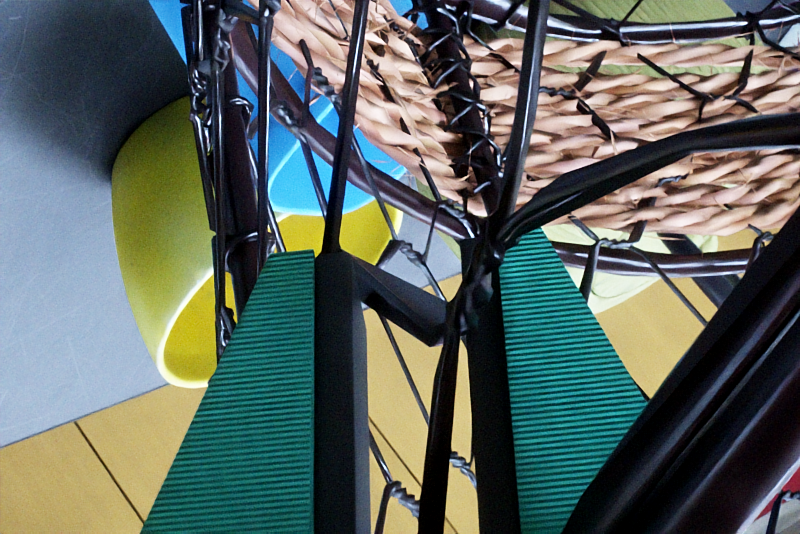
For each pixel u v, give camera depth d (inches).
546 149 12.44
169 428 91.15
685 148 2.95
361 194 21.85
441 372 3.58
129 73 24.21
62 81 23.37
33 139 23.96
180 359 25.88
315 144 10.49
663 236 26.68
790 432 2.66
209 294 26.90
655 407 2.98
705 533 2.80
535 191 12.19
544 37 3.48
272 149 19.82
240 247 7.02
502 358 3.74
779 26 13.99
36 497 85.45
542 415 3.58
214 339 26.62
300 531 3.45
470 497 95.87
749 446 2.69
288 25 10.04
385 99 11.15
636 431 3.02
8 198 24.66
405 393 98.81
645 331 109.43
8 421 29.73
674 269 12.55
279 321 3.85
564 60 13.07
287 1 10.15
